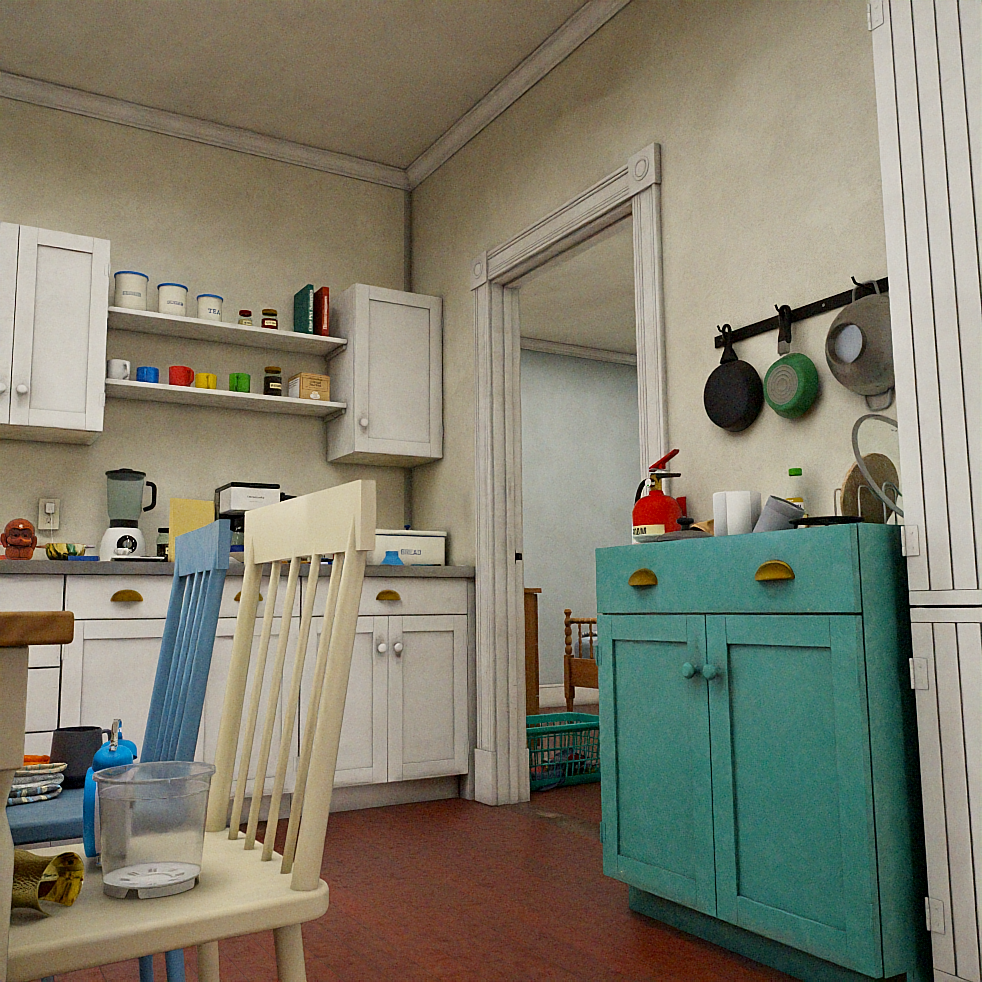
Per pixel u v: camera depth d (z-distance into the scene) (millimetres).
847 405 2346
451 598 3817
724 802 2019
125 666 3179
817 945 1794
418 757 3675
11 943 870
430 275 4399
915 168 1826
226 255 4127
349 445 4024
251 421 4099
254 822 1207
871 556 1799
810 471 2434
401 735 3641
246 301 4149
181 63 3659
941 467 1745
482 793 3694
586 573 7532
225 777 1318
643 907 2342
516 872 2721
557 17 3399
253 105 3969
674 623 2184
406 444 4103
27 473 3633
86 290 3517
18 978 854
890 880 1725
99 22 3398
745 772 1983
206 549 1678
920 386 1791
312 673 3492
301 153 4323
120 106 3925
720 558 2068
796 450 2477
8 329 3361
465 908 2400
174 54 3599
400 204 4594
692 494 2807
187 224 4056
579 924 2269
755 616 1972
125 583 3201
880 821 1729
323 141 4281
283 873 1090
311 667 3493
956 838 1680
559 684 7272
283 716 3420
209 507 3479
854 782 1743
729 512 2113
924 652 1754
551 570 7367
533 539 7316
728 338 2659
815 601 1841
